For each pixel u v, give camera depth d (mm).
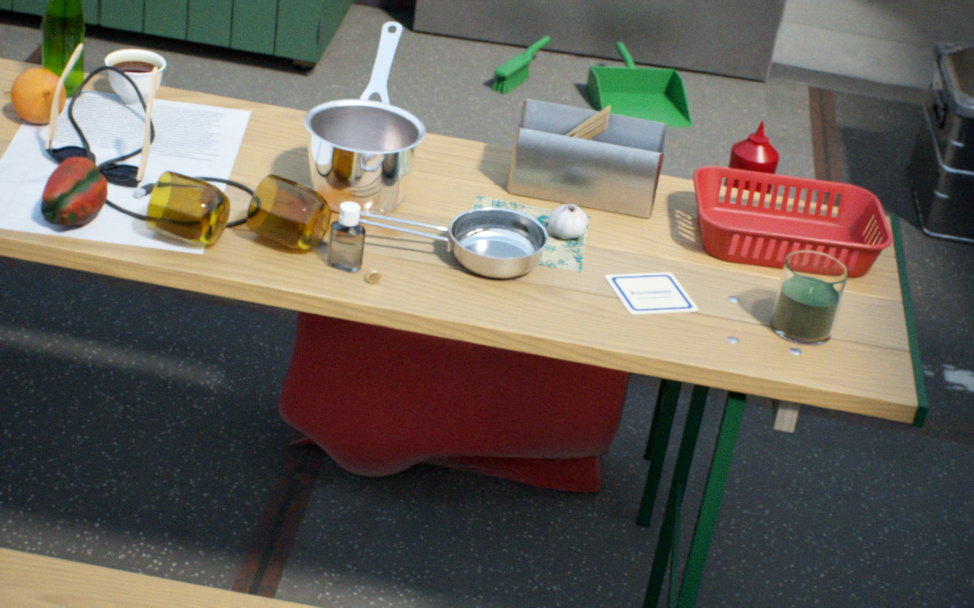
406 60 4700
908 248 4145
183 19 4462
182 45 4594
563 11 4814
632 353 2092
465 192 2389
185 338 3401
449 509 3051
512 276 2189
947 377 3658
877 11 5541
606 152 2351
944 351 3749
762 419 3427
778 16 4792
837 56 5153
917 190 4365
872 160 4550
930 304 3921
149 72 2487
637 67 4873
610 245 2314
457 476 3136
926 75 5122
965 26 5538
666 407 2956
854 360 2144
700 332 2153
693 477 3229
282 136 2462
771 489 3229
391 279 2163
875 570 3060
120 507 2934
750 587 2975
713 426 3383
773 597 2959
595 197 2386
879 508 3221
